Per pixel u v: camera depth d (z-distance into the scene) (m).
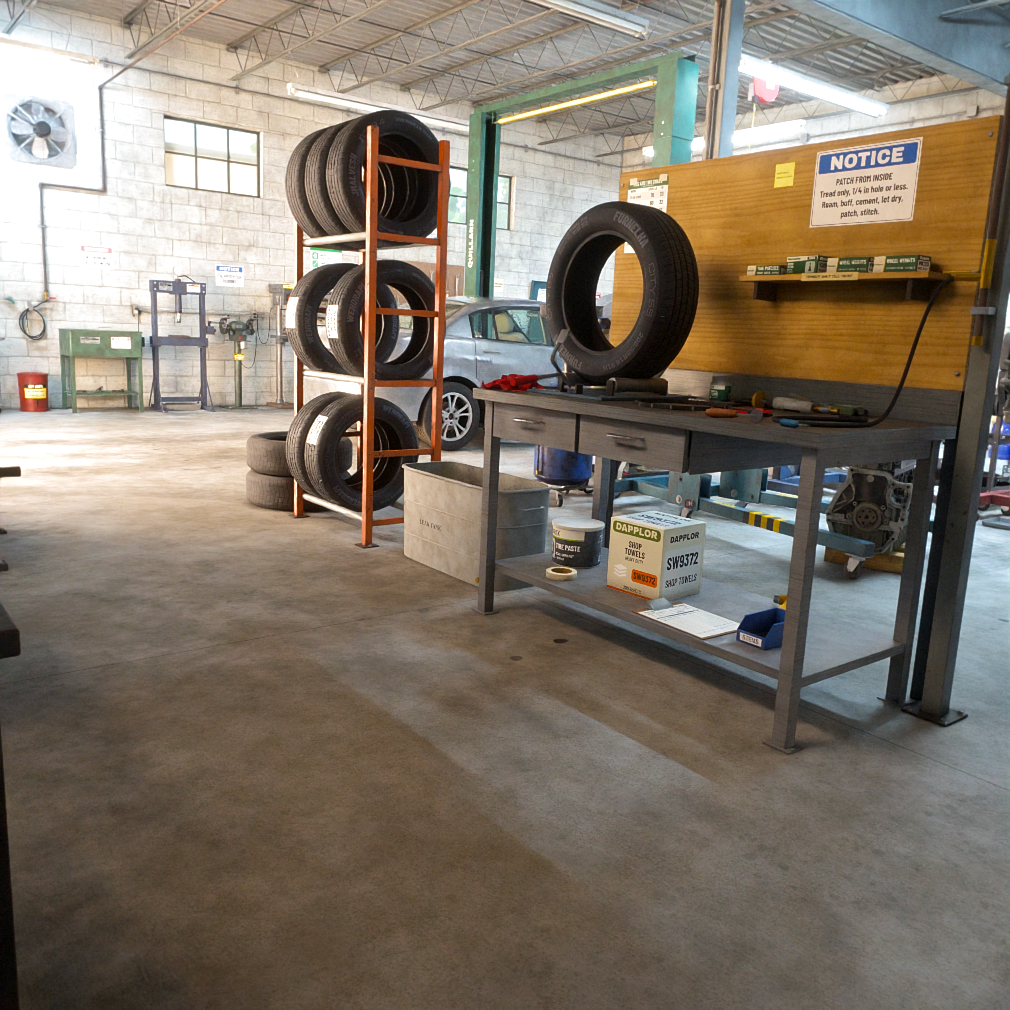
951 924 1.753
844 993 1.553
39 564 3.956
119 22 9.992
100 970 1.530
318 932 1.649
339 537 4.703
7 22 9.362
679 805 2.155
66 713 2.502
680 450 2.666
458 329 8.122
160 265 10.708
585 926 1.699
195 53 10.529
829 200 2.943
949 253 2.653
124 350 10.093
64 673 2.777
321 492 4.809
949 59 8.015
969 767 2.418
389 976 1.546
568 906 1.756
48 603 3.435
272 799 2.100
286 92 11.257
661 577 3.082
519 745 2.430
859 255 2.877
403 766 2.286
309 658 2.991
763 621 2.816
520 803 2.132
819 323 3.009
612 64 10.738
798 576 2.385
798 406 2.816
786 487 6.052
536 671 2.966
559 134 13.947
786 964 1.619
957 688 2.981
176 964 1.552
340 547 4.494
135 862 1.835
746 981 1.572
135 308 10.551
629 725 2.586
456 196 13.139
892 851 1.998
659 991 1.539
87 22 9.804
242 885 1.776
